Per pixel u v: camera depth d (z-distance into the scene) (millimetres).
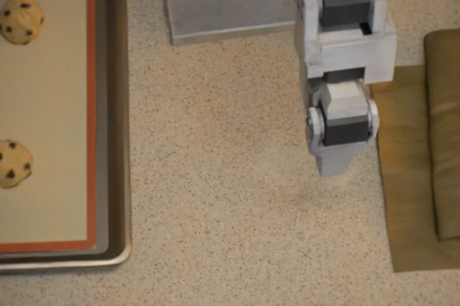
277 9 976
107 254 882
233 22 969
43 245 883
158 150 929
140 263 884
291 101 953
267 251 892
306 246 895
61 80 950
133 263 884
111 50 965
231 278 881
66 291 872
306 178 921
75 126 931
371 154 933
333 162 773
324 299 876
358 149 760
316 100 732
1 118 932
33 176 909
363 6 679
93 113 937
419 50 980
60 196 902
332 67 708
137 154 927
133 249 889
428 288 882
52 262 856
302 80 760
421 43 983
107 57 965
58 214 895
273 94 956
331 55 701
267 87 959
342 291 879
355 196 916
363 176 924
